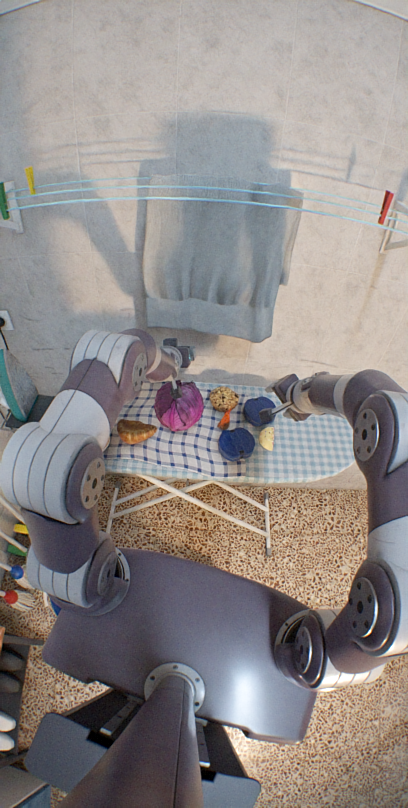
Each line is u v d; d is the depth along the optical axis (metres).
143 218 0.754
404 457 0.250
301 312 0.953
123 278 0.896
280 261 0.731
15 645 1.072
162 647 0.405
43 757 0.163
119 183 0.680
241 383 1.211
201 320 0.850
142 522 1.678
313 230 0.750
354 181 0.632
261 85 0.481
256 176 0.656
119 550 0.501
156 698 0.210
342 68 0.414
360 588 0.241
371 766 0.796
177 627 0.427
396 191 0.628
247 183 0.580
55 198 0.701
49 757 0.164
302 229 0.751
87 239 0.799
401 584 0.204
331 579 1.498
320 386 0.481
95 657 0.385
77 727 0.193
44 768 0.154
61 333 1.062
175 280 0.755
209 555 1.579
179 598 0.457
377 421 0.271
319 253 0.798
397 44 0.318
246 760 0.902
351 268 0.820
